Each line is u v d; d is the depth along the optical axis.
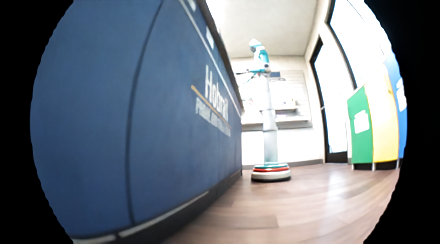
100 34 0.149
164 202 0.307
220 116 0.893
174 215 0.388
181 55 0.436
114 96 0.201
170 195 0.336
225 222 0.485
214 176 0.711
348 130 1.569
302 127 2.884
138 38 0.244
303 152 2.800
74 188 0.106
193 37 0.530
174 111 0.393
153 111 0.305
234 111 1.471
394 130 0.384
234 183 1.396
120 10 0.175
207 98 0.674
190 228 0.422
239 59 3.530
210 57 0.749
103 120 0.178
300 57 3.194
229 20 2.375
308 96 2.989
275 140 1.497
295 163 2.795
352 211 0.295
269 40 2.848
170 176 0.349
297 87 3.065
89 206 0.121
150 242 0.255
